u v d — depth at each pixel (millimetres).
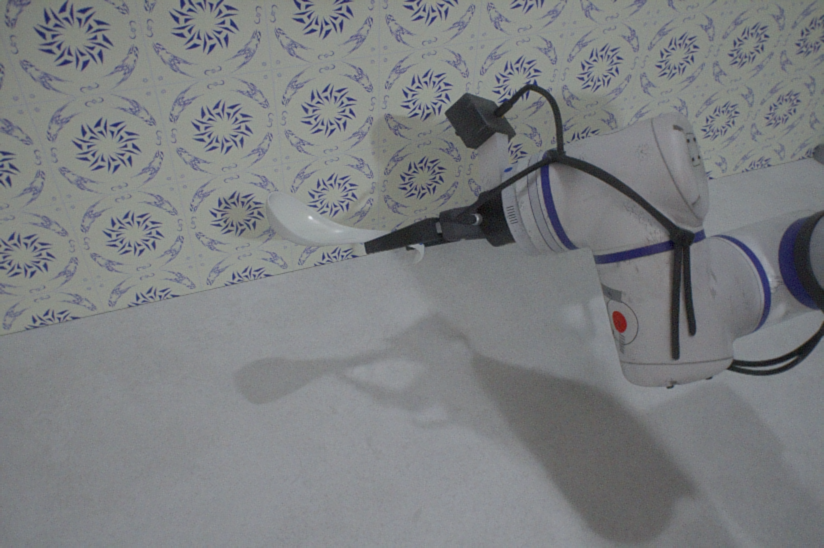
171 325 947
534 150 1048
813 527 768
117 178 837
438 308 989
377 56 854
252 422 841
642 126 614
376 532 747
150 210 881
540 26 909
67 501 758
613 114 1057
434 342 943
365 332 951
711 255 631
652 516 771
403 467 804
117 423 832
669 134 591
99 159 813
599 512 773
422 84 903
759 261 637
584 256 1081
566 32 929
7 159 774
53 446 806
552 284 1033
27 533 731
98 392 863
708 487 800
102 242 887
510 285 1028
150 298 972
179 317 958
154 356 908
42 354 903
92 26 716
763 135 1217
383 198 1004
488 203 698
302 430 835
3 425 824
